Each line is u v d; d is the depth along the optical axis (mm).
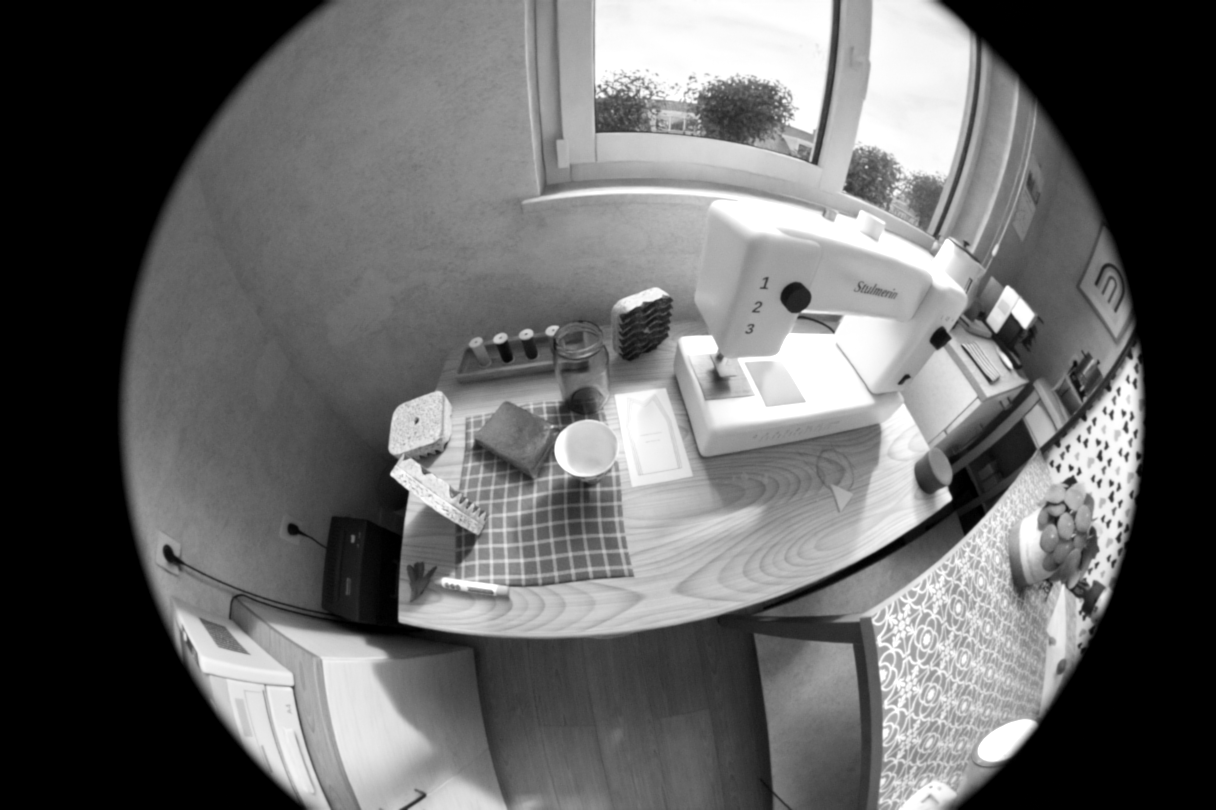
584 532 325
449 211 396
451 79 193
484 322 620
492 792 292
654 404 437
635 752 525
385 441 918
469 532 315
